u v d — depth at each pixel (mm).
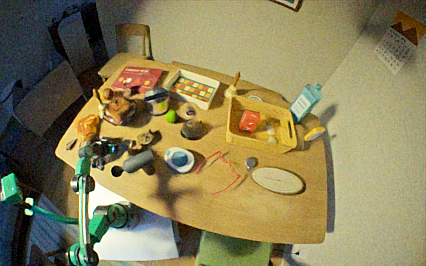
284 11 800
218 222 491
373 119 565
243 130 685
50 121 892
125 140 570
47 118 845
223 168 602
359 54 694
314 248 683
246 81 1383
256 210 532
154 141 610
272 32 976
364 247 350
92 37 2112
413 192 210
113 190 474
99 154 394
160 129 644
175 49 1337
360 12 510
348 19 614
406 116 322
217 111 748
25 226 519
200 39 1197
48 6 841
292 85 1323
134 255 480
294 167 657
